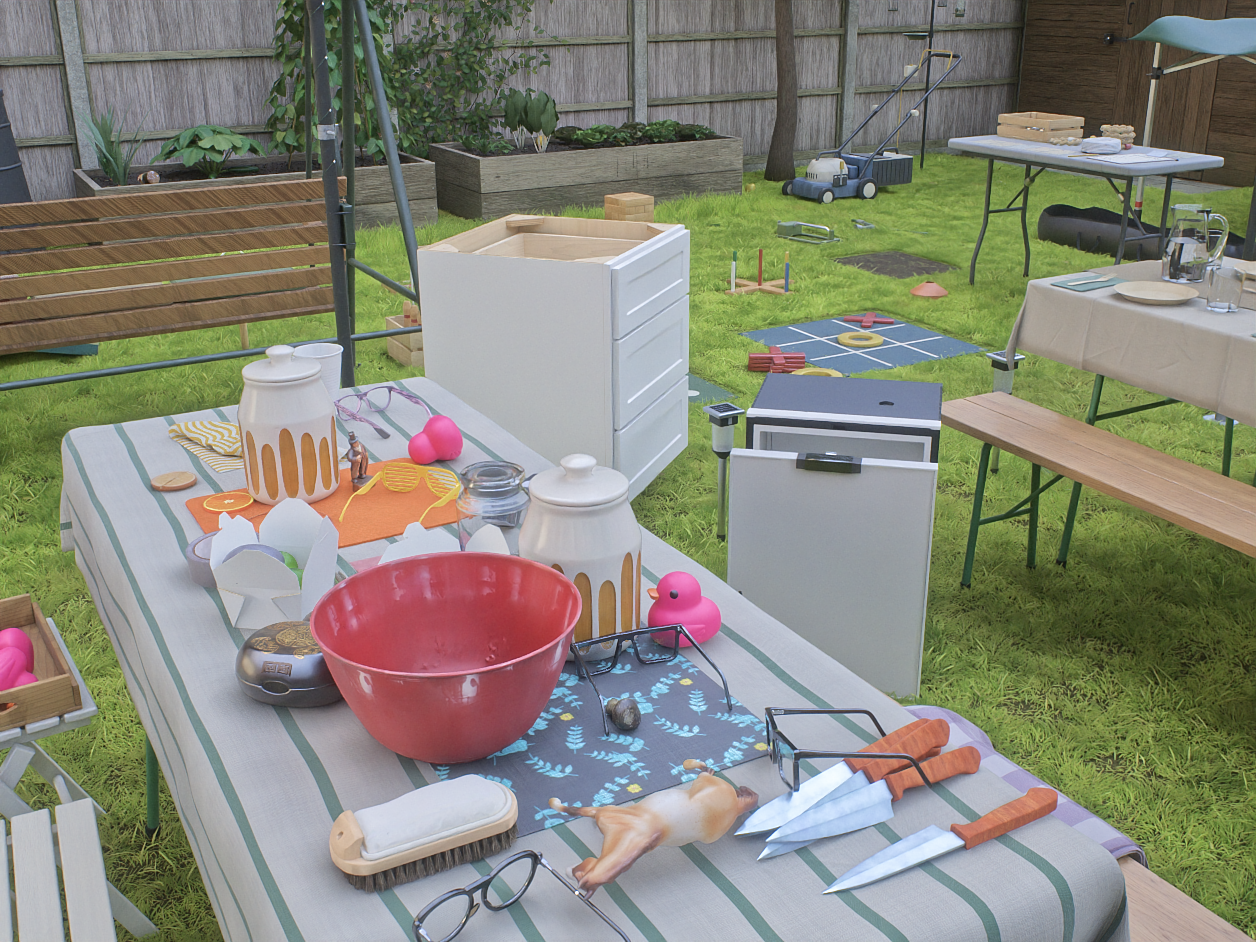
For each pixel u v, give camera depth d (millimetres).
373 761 1377
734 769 1358
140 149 8229
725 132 10274
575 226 4061
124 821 2533
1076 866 1199
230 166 8299
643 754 1383
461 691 1263
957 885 1177
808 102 10565
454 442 2174
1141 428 4610
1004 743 2725
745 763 1368
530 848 1239
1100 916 1229
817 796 1281
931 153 11228
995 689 2968
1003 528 3804
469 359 3673
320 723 1448
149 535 1929
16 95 7800
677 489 4128
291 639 1490
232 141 7734
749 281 6784
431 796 1218
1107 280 3432
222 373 5355
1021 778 1830
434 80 8918
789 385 3249
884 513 2777
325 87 2792
